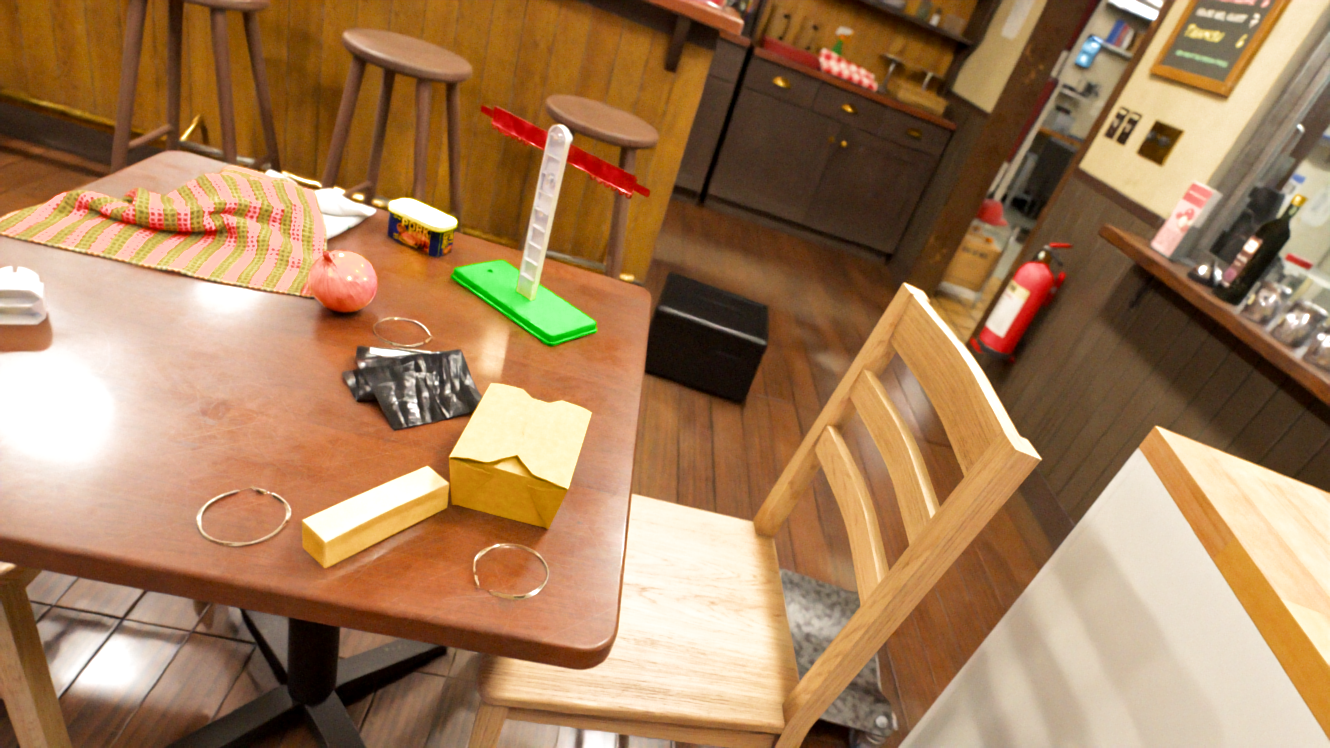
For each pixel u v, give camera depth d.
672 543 1.176
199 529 0.567
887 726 1.440
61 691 1.107
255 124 2.379
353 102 1.928
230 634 1.272
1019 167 8.009
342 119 1.940
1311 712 0.624
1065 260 2.788
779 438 2.436
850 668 0.899
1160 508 0.909
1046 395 2.690
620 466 0.814
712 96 3.860
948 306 4.281
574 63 2.323
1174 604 0.827
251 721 1.118
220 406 0.684
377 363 0.773
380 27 2.242
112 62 2.257
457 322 0.943
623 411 0.905
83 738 1.066
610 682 0.927
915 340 1.002
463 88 2.349
